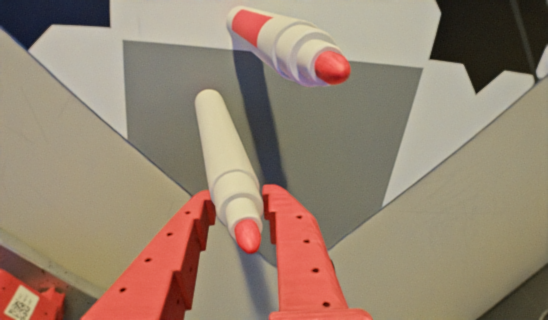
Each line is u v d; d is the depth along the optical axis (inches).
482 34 8.61
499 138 10.35
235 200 3.74
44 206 7.99
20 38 6.35
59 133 7.37
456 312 14.01
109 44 6.81
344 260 11.07
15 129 7.09
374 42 8.07
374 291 12.09
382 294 12.27
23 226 8.08
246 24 4.98
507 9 8.46
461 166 10.47
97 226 8.54
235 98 7.88
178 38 7.07
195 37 7.13
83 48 6.73
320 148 8.99
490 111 9.76
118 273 9.30
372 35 7.98
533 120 10.38
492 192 11.32
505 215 12.02
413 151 9.73
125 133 7.66
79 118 7.33
